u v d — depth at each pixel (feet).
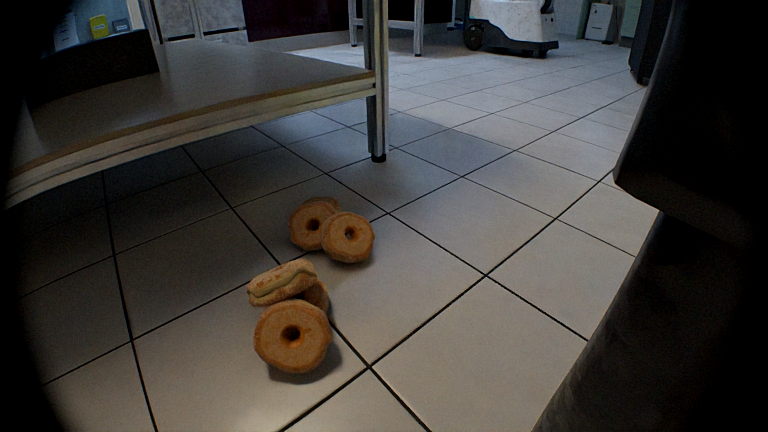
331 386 1.288
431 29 11.799
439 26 11.980
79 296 1.653
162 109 1.828
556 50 9.060
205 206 2.394
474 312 1.578
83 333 1.454
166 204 2.431
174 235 2.109
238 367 1.351
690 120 0.286
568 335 1.452
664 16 4.904
